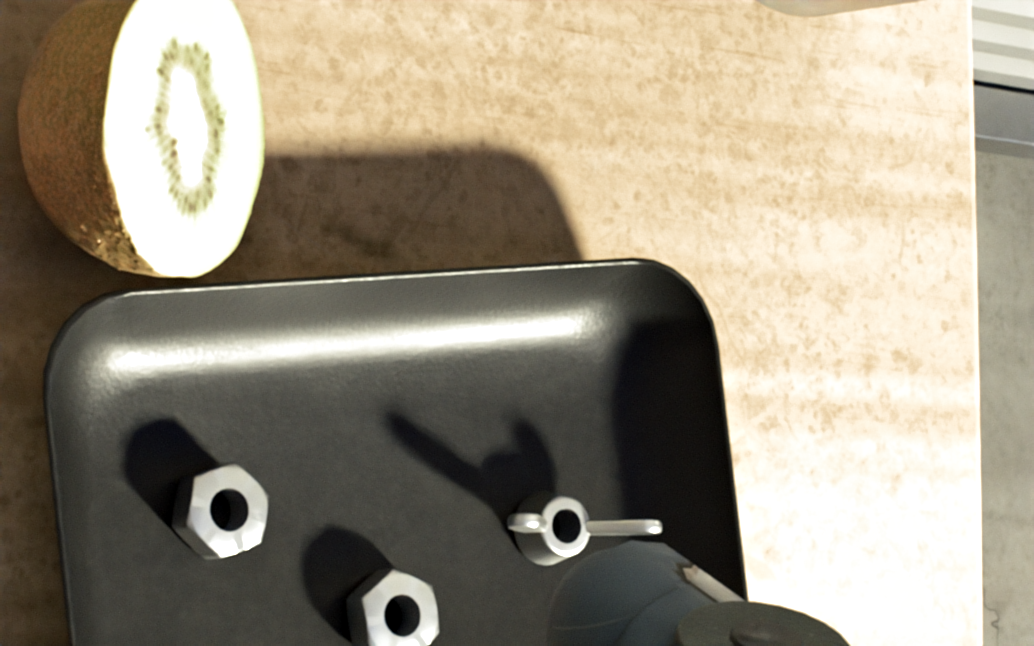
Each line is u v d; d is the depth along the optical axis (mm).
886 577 675
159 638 569
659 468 634
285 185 600
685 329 631
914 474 683
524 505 616
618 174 646
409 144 618
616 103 648
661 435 634
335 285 580
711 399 629
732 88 667
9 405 561
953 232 699
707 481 629
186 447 577
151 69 539
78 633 554
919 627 679
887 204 688
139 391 573
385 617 598
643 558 257
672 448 634
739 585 625
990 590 1881
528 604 617
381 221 612
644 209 649
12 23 570
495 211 627
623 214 646
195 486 568
